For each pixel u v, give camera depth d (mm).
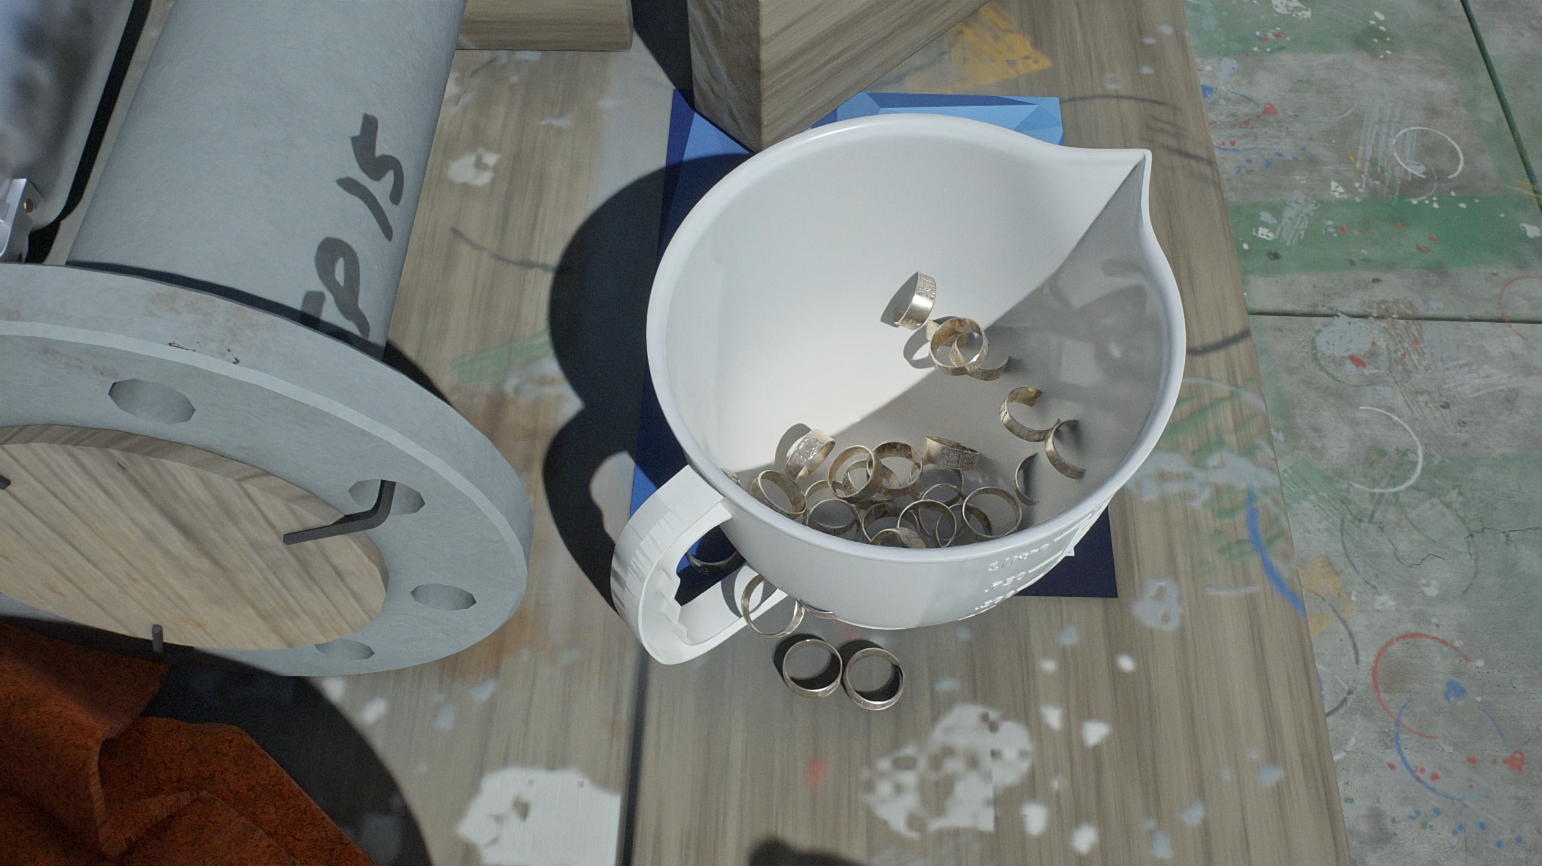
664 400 342
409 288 507
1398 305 1454
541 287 508
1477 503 1323
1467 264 1487
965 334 443
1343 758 1182
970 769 408
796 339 443
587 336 494
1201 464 466
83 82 498
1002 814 400
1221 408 479
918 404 461
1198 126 555
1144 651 429
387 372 284
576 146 547
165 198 331
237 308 266
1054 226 395
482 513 308
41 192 483
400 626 370
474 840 396
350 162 362
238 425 277
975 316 439
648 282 507
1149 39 583
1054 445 426
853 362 456
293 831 389
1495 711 1205
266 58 361
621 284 507
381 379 282
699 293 391
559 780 406
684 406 390
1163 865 392
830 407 460
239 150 342
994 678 424
